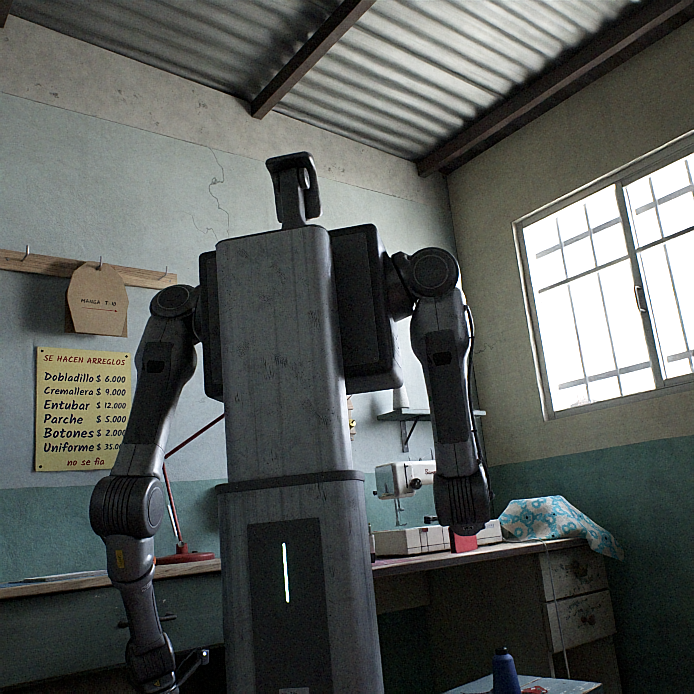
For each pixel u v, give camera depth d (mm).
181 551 1814
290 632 1030
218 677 1768
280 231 1201
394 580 2282
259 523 1076
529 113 2686
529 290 2677
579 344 2557
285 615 1037
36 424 1782
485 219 2843
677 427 2135
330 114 2616
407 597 2296
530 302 2669
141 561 1181
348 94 2496
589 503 2362
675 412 2144
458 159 2987
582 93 2508
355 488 1084
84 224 2001
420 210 2893
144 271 2056
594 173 2442
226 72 2361
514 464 2635
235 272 1201
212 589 1574
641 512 2209
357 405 2430
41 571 1706
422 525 2471
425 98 2545
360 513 1084
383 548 1986
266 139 2490
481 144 2877
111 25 2127
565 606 2027
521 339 2649
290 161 1451
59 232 1952
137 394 1297
